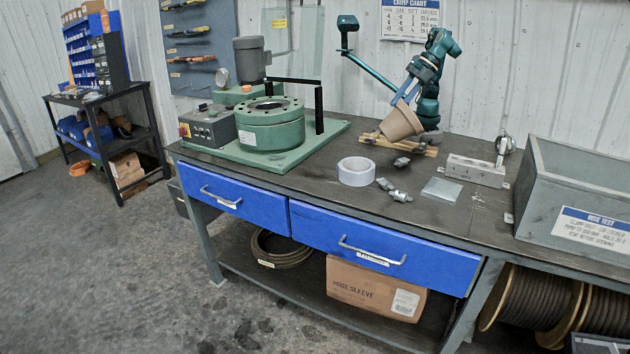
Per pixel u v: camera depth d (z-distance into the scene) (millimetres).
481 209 761
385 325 1181
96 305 1397
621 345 452
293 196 922
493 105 1132
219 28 1640
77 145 2374
